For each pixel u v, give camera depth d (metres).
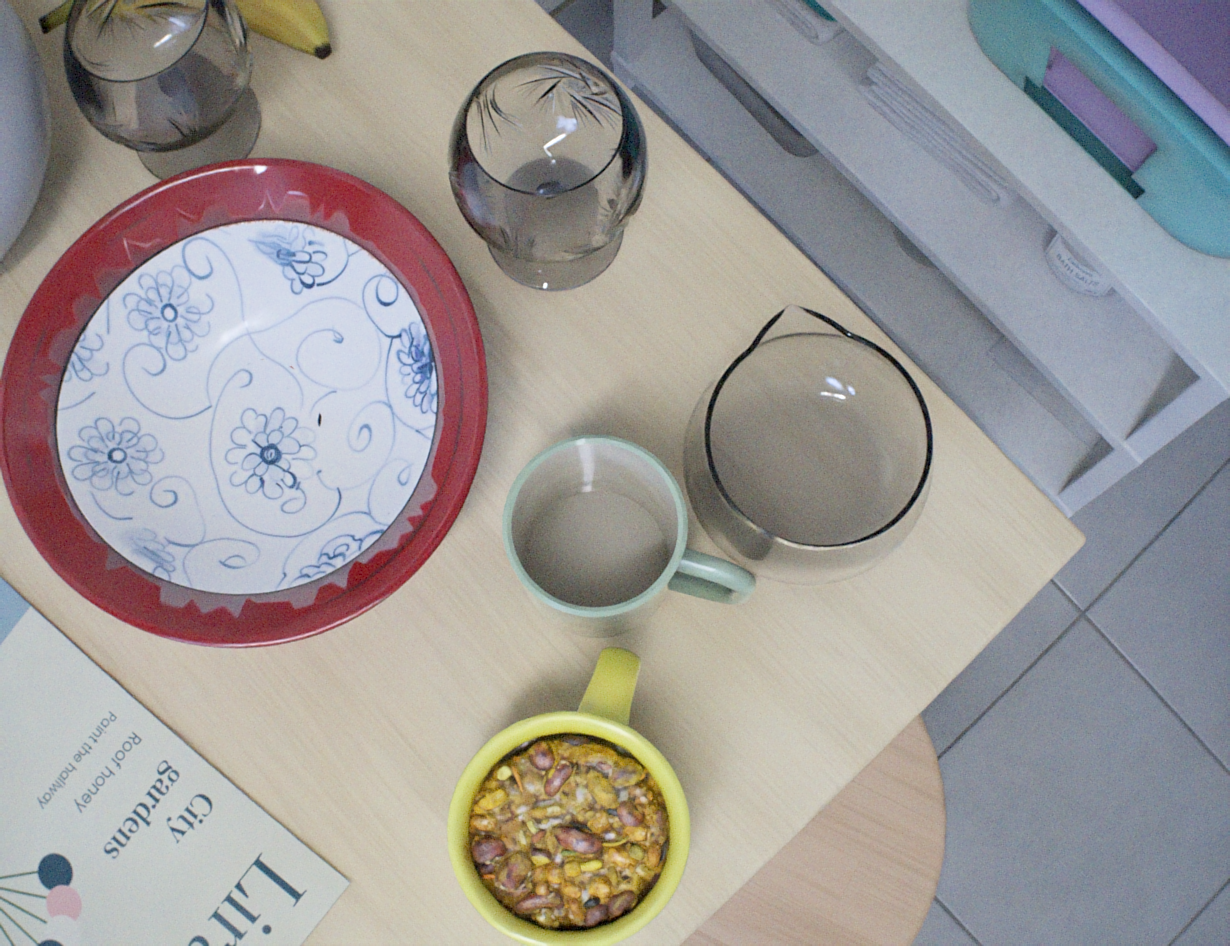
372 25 0.834
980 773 1.461
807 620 0.755
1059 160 1.096
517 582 0.760
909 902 1.000
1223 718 1.471
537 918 0.659
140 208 0.739
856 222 1.534
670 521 0.712
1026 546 0.763
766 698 0.746
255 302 0.771
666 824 0.670
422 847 0.729
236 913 0.717
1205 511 1.522
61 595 0.758
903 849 1.009
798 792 0.735
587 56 0.828
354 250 0.750
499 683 0.748
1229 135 0.861
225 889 0.719
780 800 0.734
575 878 0.662
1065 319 1.288
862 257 1.525
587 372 0.785
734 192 0.809
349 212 0.744
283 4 0.802
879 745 0.740
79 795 0.730
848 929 0.996
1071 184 1.092
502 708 0.745
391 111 0.821
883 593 0.758
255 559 0.728
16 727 0.738
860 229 1.532
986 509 0.768
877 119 1.332
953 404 0.781
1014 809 1.452
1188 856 1.438
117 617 0.688
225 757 0.739
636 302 0.794
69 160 0.816
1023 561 0.761
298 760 0.739
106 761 0.734
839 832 1.012
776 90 1.339
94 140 0.819
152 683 0.748
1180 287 1.073
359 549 0.715
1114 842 1.443
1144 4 1.097
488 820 0.668
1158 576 1.506
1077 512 1.522
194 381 0.770
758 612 0.756
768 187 1.543
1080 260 1.237
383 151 0.815
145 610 0.692
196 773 0.733
